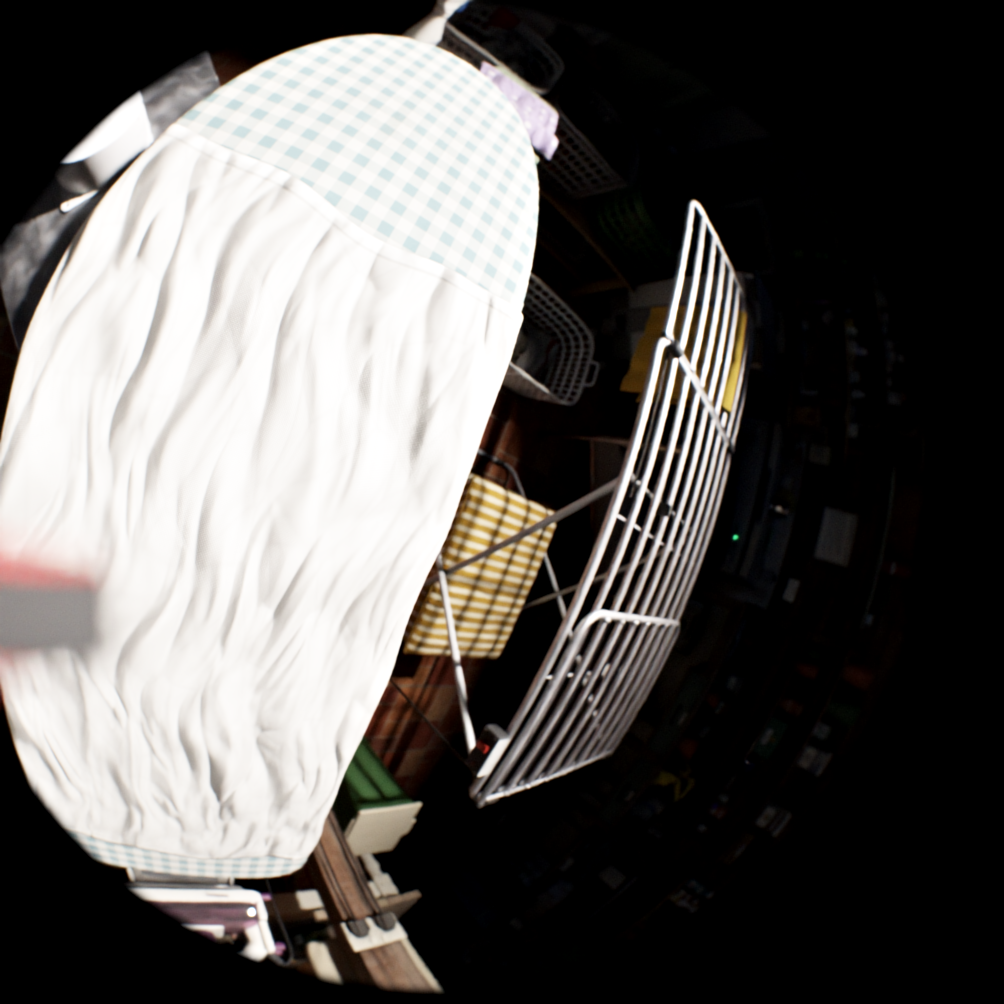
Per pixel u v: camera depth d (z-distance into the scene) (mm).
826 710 1005
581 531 1897
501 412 1475
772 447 1475
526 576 1143
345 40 163
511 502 1054
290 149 191
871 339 1187
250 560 251
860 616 1020
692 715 1437
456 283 286
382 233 249
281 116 176
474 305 297
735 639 1475
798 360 1519
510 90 413
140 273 168
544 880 1618
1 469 132
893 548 927
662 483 602
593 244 1105
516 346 1337
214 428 222
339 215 226
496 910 1751
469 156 264
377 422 280
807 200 1044
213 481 228
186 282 187
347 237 234
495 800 551
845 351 1364
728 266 628
